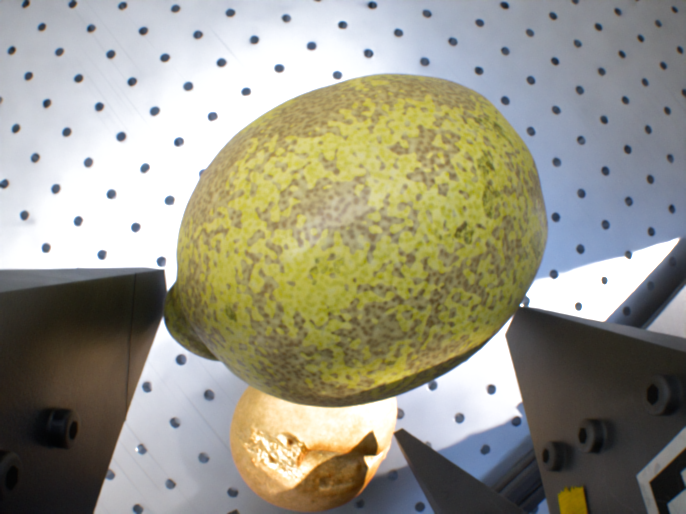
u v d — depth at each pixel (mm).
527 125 324
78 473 80
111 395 95
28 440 63
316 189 95
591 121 328
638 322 314
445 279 97
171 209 302
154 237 299
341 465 251
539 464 106
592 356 91
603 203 321
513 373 304
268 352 101
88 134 303
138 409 287
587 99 330
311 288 94
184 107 309
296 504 253
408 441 229
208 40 316
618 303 314
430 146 98
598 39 337
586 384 92
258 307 97
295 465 243
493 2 334
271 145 102
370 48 322
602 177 324
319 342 97
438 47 326
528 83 328
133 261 296
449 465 208
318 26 322
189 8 318
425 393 299
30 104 303
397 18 326
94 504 88
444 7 330
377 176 95
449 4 331
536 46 332
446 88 110
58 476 72
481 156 100
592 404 89
